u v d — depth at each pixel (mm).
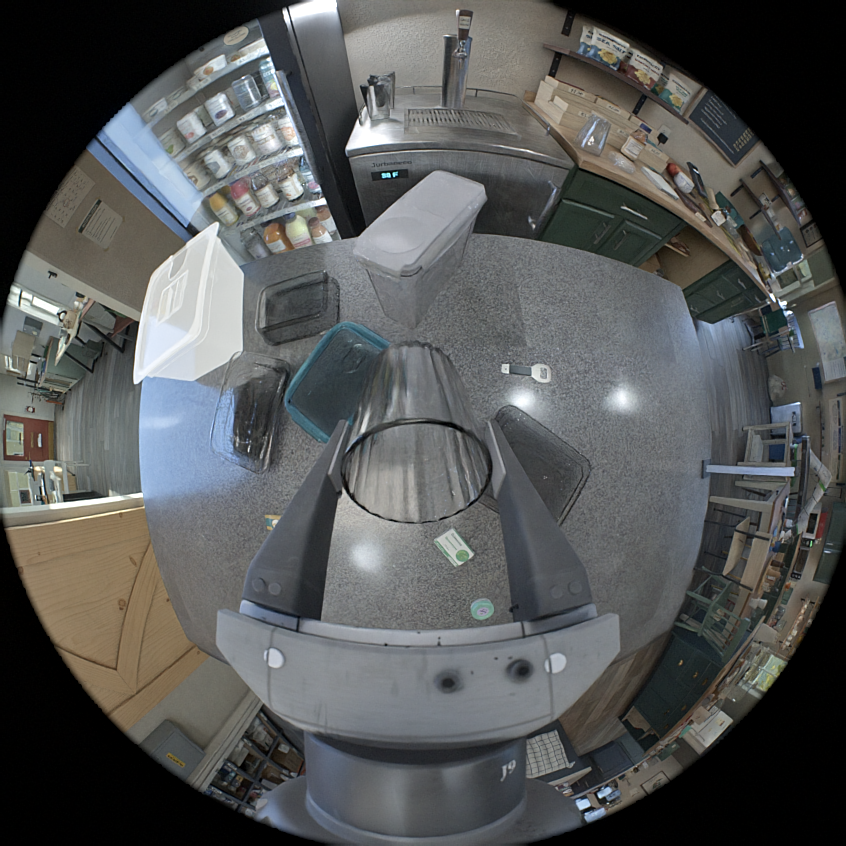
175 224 390
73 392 1230
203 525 491
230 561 485
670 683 645
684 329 540
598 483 505
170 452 504
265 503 499
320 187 504
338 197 561
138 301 688
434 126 368
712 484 1186
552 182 483
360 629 60
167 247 777
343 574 488
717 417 1228
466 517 500
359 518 499
